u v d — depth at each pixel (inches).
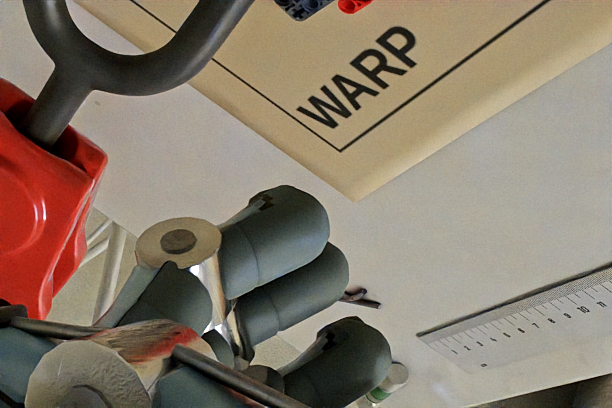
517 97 13.83
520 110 14.07
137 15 16.56
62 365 4.53
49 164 15.30
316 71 15.46
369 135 16.02
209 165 19.12
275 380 7.65
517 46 13.13
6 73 20.18
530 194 15.31
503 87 13.81
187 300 6.40
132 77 14.52
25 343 4.92
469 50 13.59
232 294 6.86
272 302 7.49
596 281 16.06
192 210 20.77
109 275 31.89
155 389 4.35
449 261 17.70
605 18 12.13
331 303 7.71
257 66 16.06
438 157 15.69
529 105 13.91
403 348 20.90
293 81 15.91
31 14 14.31
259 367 7.82
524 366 19.15
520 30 12.91
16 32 18.84
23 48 19.15
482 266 17.34
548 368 18.79
